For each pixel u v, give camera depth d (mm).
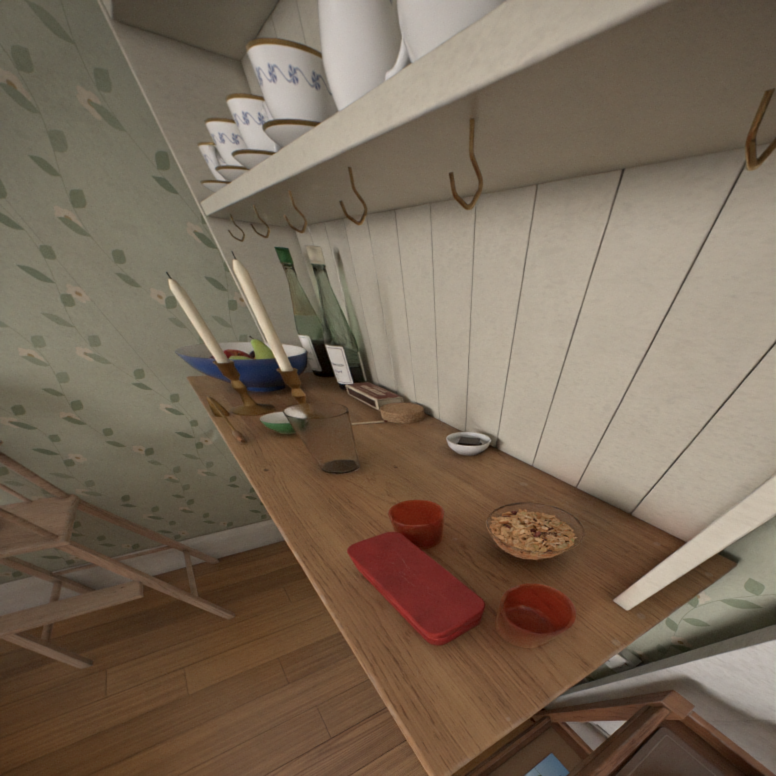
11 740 825
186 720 885
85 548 767
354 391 722
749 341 239
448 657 242
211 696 938
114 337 736
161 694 934
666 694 340
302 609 1199
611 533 381
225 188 462
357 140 228
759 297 222
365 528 361
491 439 558
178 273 710
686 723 335
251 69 499
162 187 616
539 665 241
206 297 761
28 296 635
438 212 383
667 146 198
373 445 541
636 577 323
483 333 435
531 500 430
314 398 727
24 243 588
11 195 548
